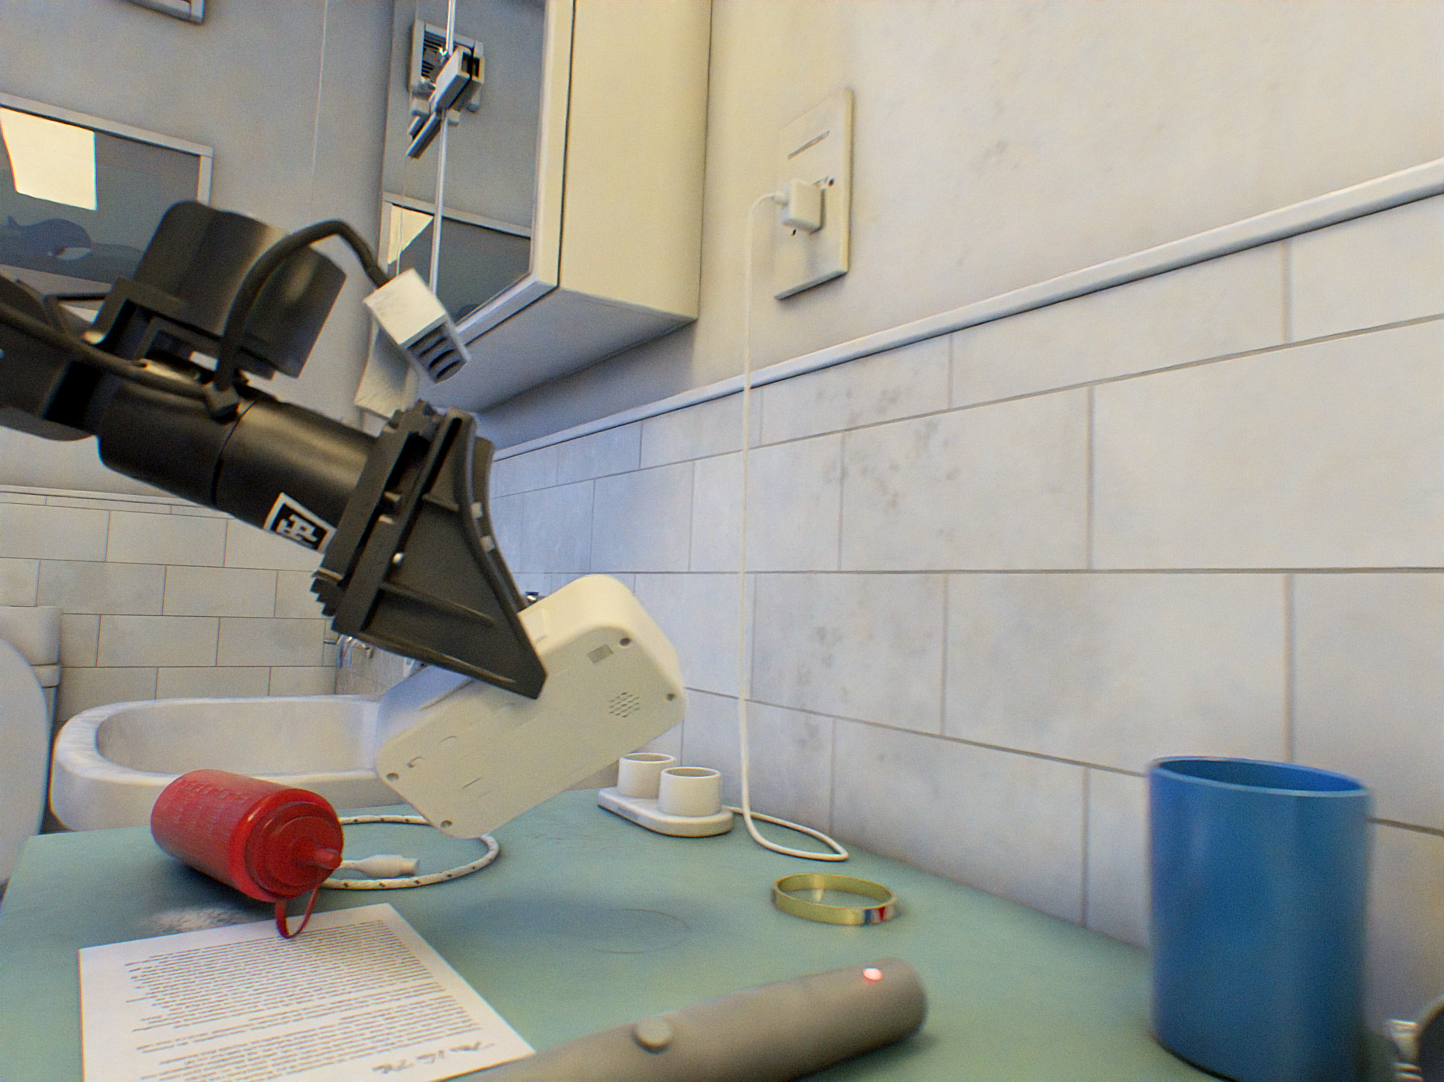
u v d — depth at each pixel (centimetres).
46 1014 33.3
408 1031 32.9
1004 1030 34.9
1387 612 37.1
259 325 39.2
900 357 61.8
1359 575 38.0
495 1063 31.0
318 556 198.3
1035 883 49.9
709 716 77.6
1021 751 51.3
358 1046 31.7
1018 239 57.0
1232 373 43.1
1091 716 47.9
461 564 38.9
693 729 79.5
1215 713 42.5
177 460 38.3
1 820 148.5
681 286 87.2
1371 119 40.9
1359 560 38.1
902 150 66.3
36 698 153.5
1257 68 45.4
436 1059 31.1
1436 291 36.5
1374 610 37.5
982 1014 36.3
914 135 65.4
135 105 185.2
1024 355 53.2
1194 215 47.5
